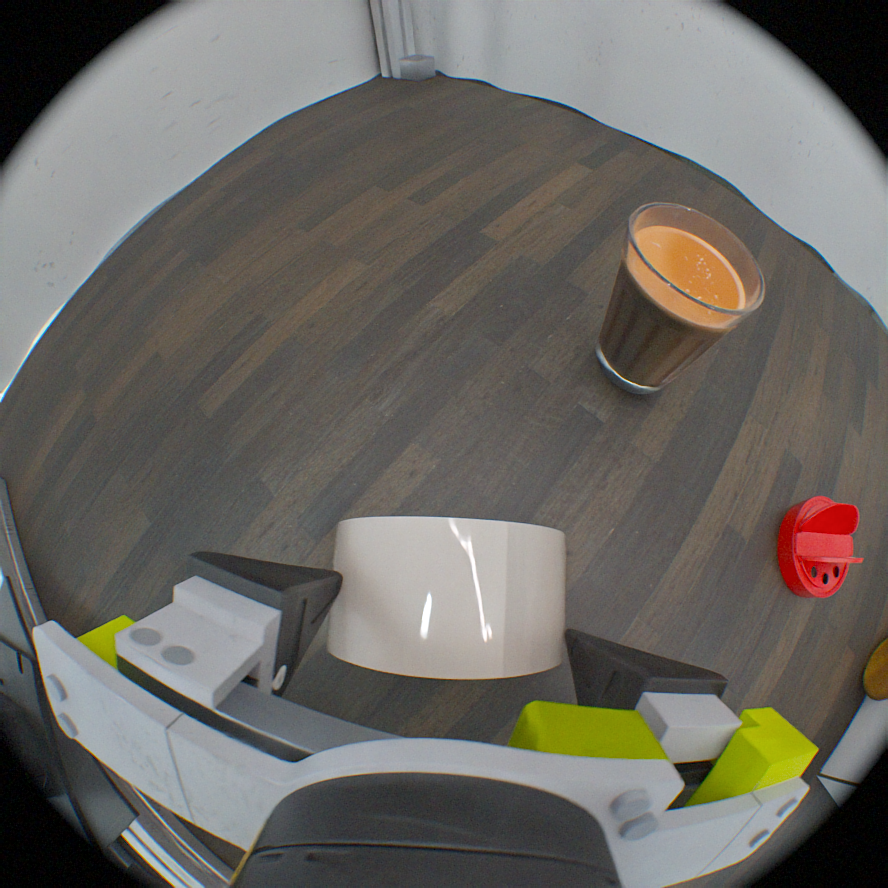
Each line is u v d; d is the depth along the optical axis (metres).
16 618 0.150
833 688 0.153
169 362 0.260
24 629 0.149
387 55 0.388
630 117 0.323
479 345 0.247
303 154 0.347
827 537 0.173
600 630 0.188
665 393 0.230
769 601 0.183
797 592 0.177
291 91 0.369
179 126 0.287
